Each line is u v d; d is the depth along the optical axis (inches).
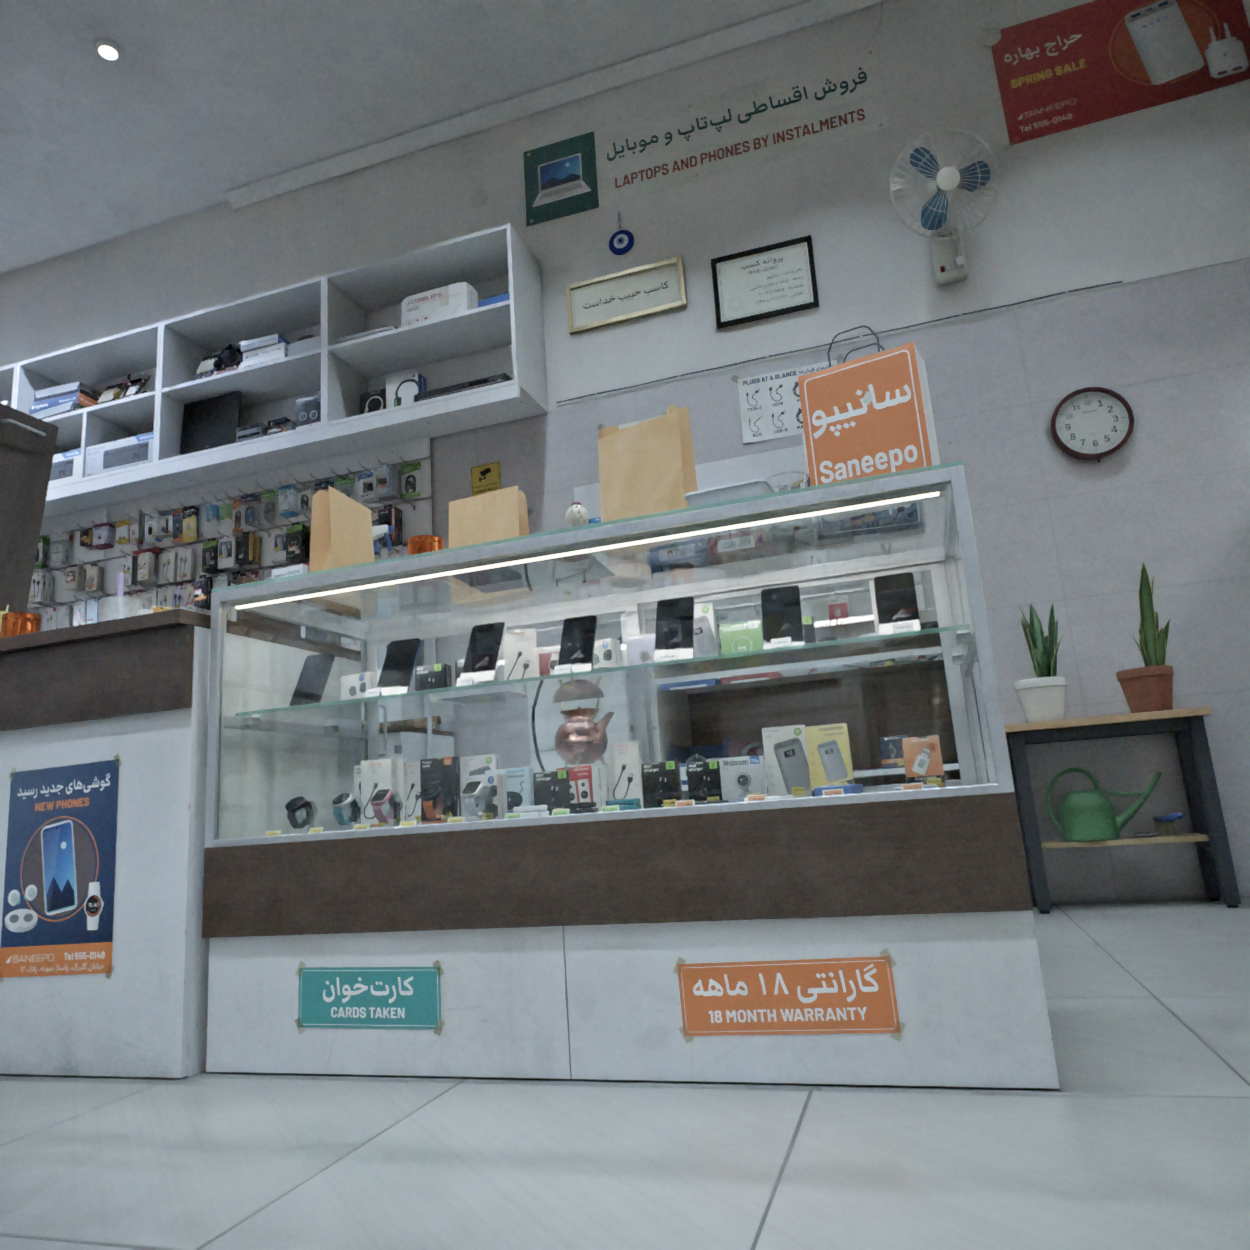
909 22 152.76
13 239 202.80
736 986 56.11
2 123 170.31
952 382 139.49
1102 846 121.98
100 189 189.30
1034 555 131.28
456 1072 60.80
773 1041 54.92
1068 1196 37.42
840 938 54.77
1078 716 125.72
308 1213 41.23
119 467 174.18
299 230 187.59
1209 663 121.90
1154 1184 37.94
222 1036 66.90
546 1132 49.43
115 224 200.33
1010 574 131.84
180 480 179.10
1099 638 126.65
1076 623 127.92
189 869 68.81
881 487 58.10
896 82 151.54
